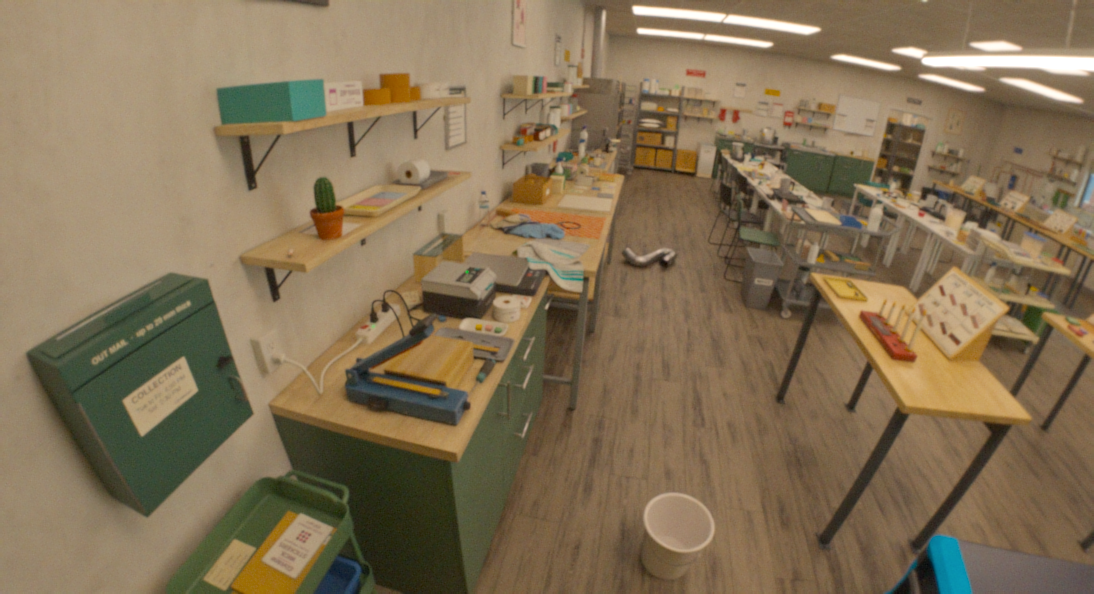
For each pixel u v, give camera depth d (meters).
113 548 0.696
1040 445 2.206
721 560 1.728
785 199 4.309
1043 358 3.191
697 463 2.233
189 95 0.791
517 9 2.795
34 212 0.526
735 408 2.631
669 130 8.975
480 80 2.425
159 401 0.708
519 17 2.867
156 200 0.768
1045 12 1.911
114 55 0.604
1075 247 3.899
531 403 2.174
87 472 0.652
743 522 1.899
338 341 1.489
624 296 3.933
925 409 1.327
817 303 2.367
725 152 7.452
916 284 4.358
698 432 2.441
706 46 8.459
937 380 1.466
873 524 1.838
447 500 1.185
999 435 1.340
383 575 1.514
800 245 3.618
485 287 1.657
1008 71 4.086
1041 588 0.984
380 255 1.711
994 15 2.375
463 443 1.124
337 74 1.263
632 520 1.918
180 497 0.885
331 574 1.198
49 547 0.556
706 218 6.334
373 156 1.551
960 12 2.598
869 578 1.589
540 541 1.809
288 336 1.249
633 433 2.426
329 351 1.433
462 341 1.405
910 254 5.622
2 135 0.448
